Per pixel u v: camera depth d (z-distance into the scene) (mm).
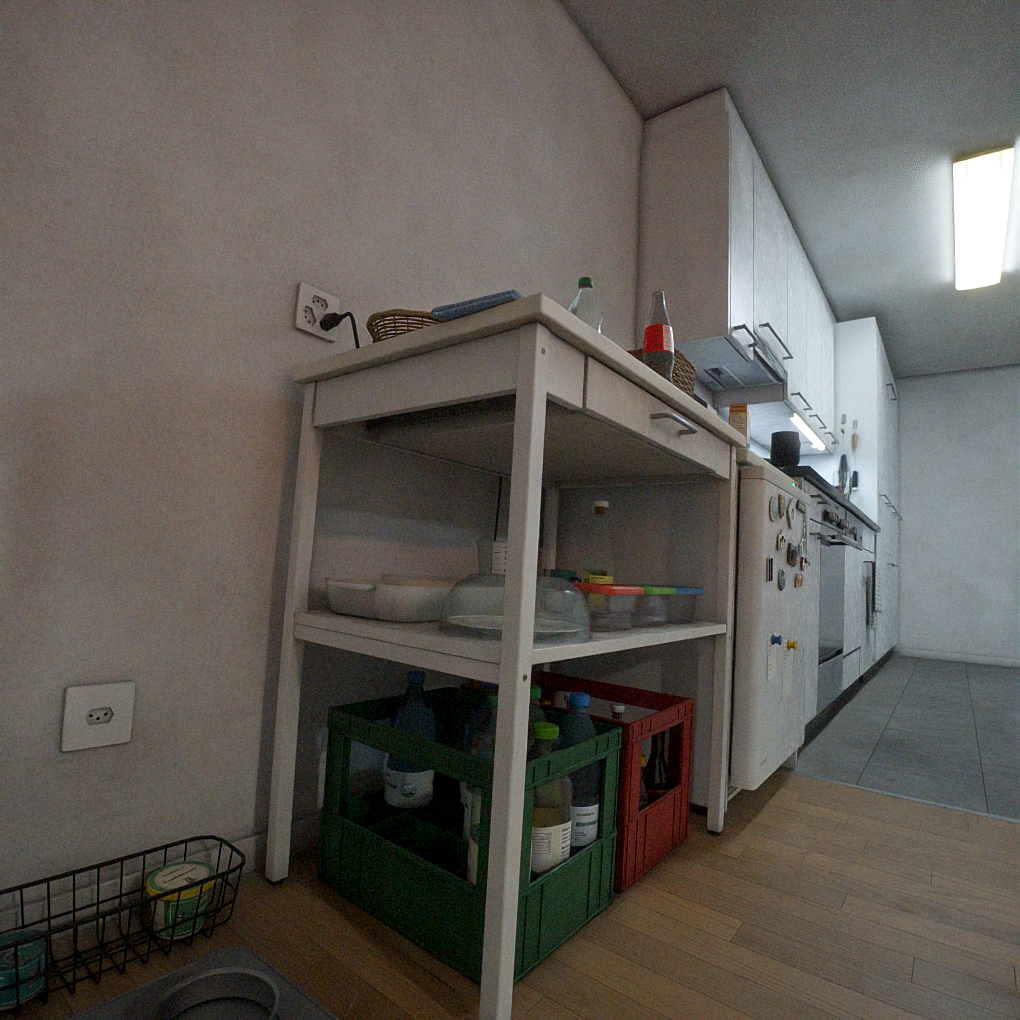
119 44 812
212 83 924
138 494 844
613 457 1100
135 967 703
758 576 1277
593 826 912
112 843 805
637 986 739
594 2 1762
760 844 1174
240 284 969
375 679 1189
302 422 1000
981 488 4407
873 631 3312
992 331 3822
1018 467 4272
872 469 3420
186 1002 629
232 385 958
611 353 807
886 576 3831
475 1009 684
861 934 866
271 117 1009
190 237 902
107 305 811
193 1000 636
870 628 3098
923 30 1743
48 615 753
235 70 955
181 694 889
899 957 808
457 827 937
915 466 4703
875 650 3310
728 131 1996
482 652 700
